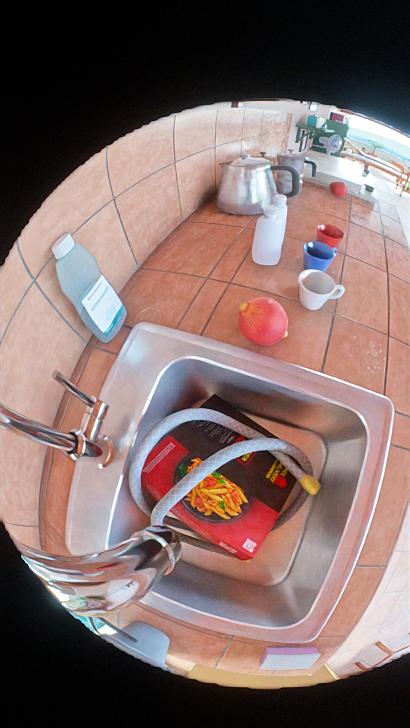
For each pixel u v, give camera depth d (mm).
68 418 309
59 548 222
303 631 226
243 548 280
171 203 395
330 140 1073
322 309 411
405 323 422
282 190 553
